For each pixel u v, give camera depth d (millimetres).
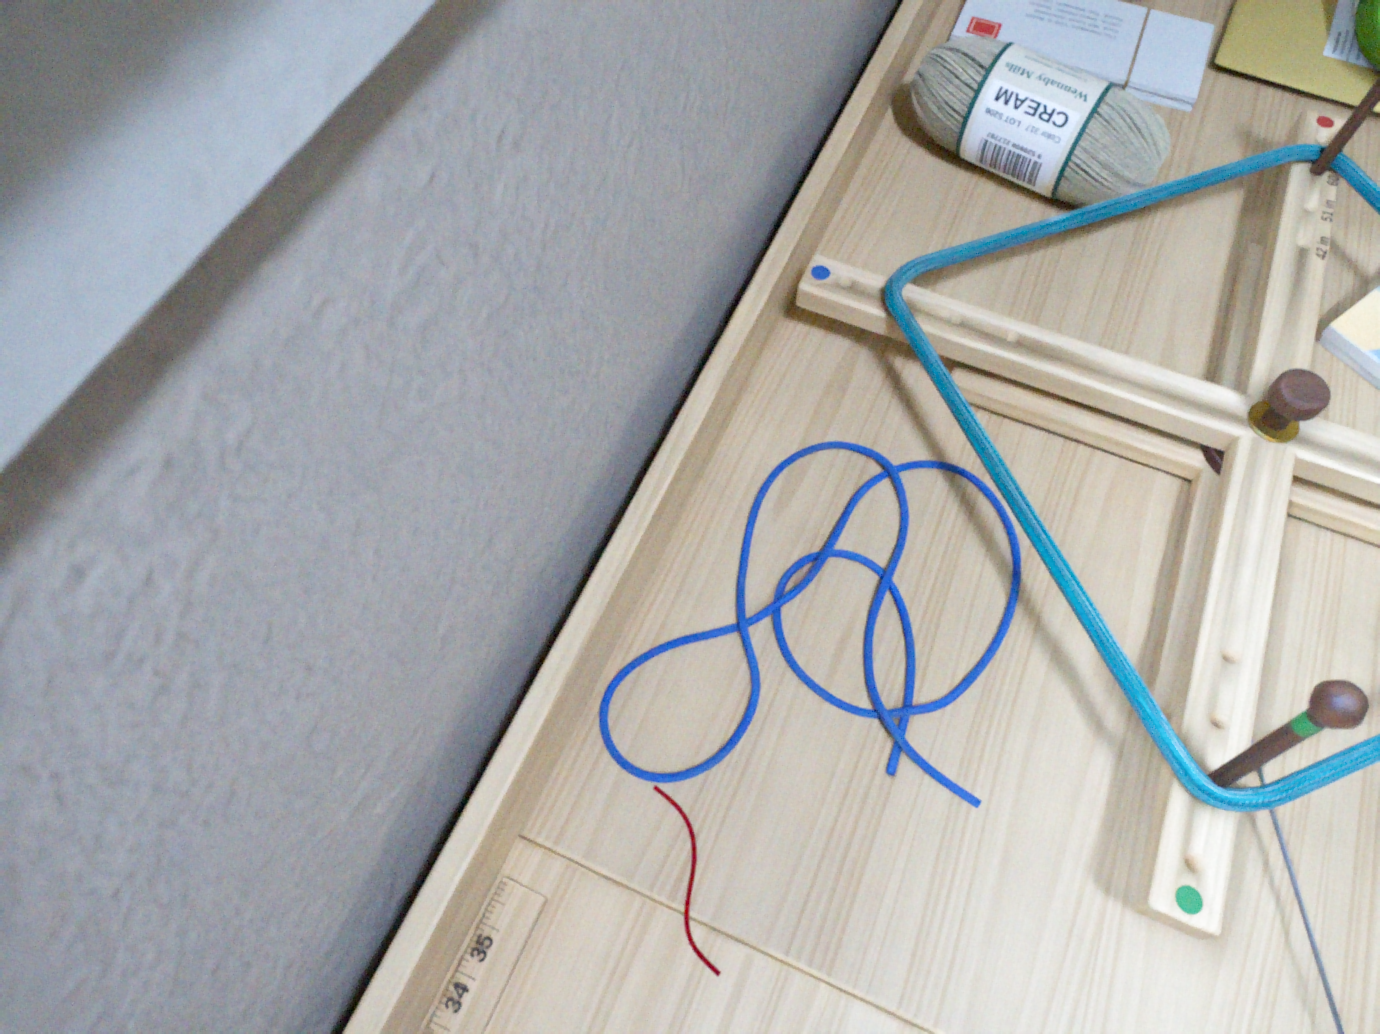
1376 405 694
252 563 285
